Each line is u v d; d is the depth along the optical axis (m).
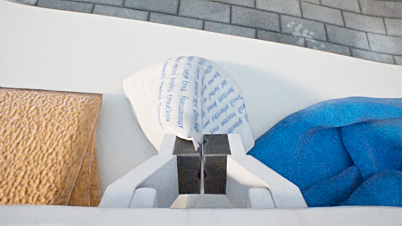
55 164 0.111
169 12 0.902
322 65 0.186
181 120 0.094
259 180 0.068
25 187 0.105
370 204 0.111
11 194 0.104
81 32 0.168
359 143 0.151
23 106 0.125
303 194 0.133
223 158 0.082
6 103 0.125
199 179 0.086
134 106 0.139
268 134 0.141
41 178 0.108
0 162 0.109
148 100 0.126
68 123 0.122
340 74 0.186
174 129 0.093
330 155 0.154
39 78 0.151
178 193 0.088
